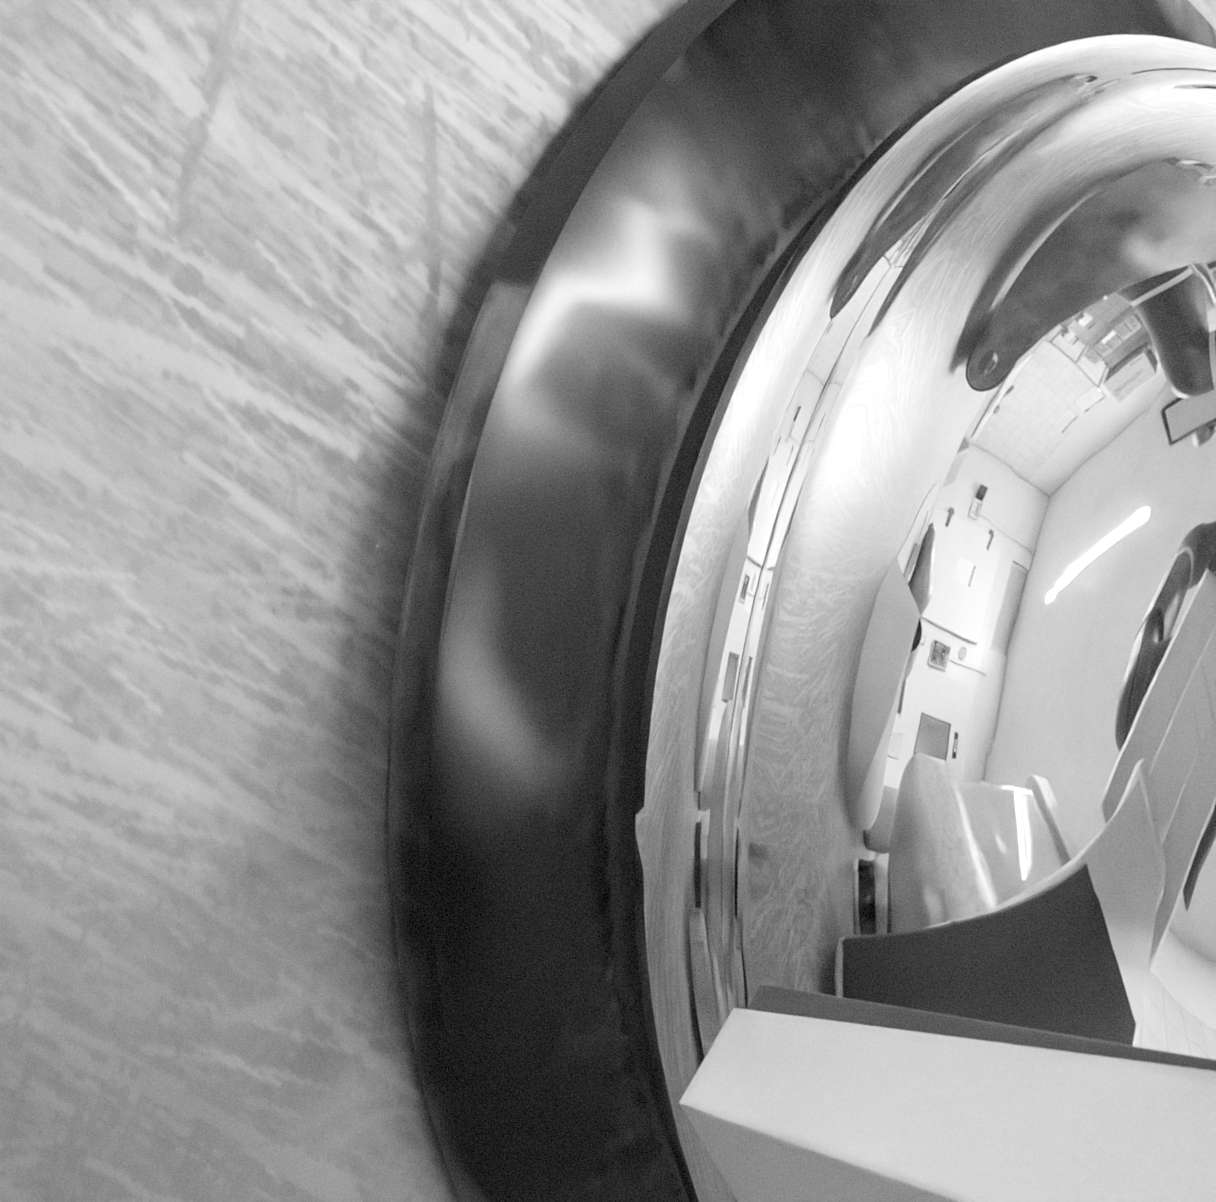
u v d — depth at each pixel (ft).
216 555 0.466
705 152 0.485
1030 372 0.421
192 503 0.463
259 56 0.462
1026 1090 0.352
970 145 0.457
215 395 0.463
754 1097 0.393
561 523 0.472
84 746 0.456
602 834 0.474
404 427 0.486
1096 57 0.475
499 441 0.472
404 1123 0.500
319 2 0.468
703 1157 0.454
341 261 0.475
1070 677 0.406
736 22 0.493
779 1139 0.383
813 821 0.424
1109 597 0.407
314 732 0.481
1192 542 0.409
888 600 0.419
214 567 0.466
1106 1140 0.335
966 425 0.421
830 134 0.492
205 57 0.456
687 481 0.476
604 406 0.474
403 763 0.479
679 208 0.482
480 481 0.471
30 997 0.454
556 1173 0.488
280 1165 0.486
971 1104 0.358
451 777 0.473
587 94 0.501
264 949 0.479
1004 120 0.460
